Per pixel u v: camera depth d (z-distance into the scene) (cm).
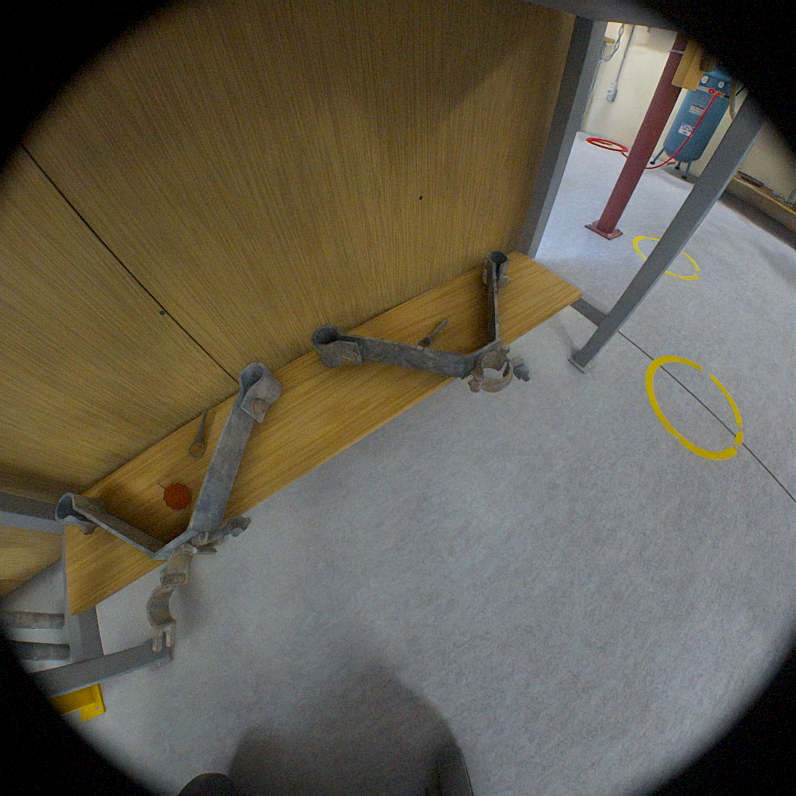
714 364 69.0
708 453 55.4
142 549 30.1
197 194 26.6
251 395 42.7
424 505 56.2
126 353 34.0
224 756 32.5
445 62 28.6
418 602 47.0
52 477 36.8
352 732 35.8
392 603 47.1
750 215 134.3
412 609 46.4
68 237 20.6
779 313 80.3
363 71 25.6
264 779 30.9
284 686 39.8
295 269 42.4
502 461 59.8
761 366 67.3
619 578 45.2
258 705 37.9
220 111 21.8
